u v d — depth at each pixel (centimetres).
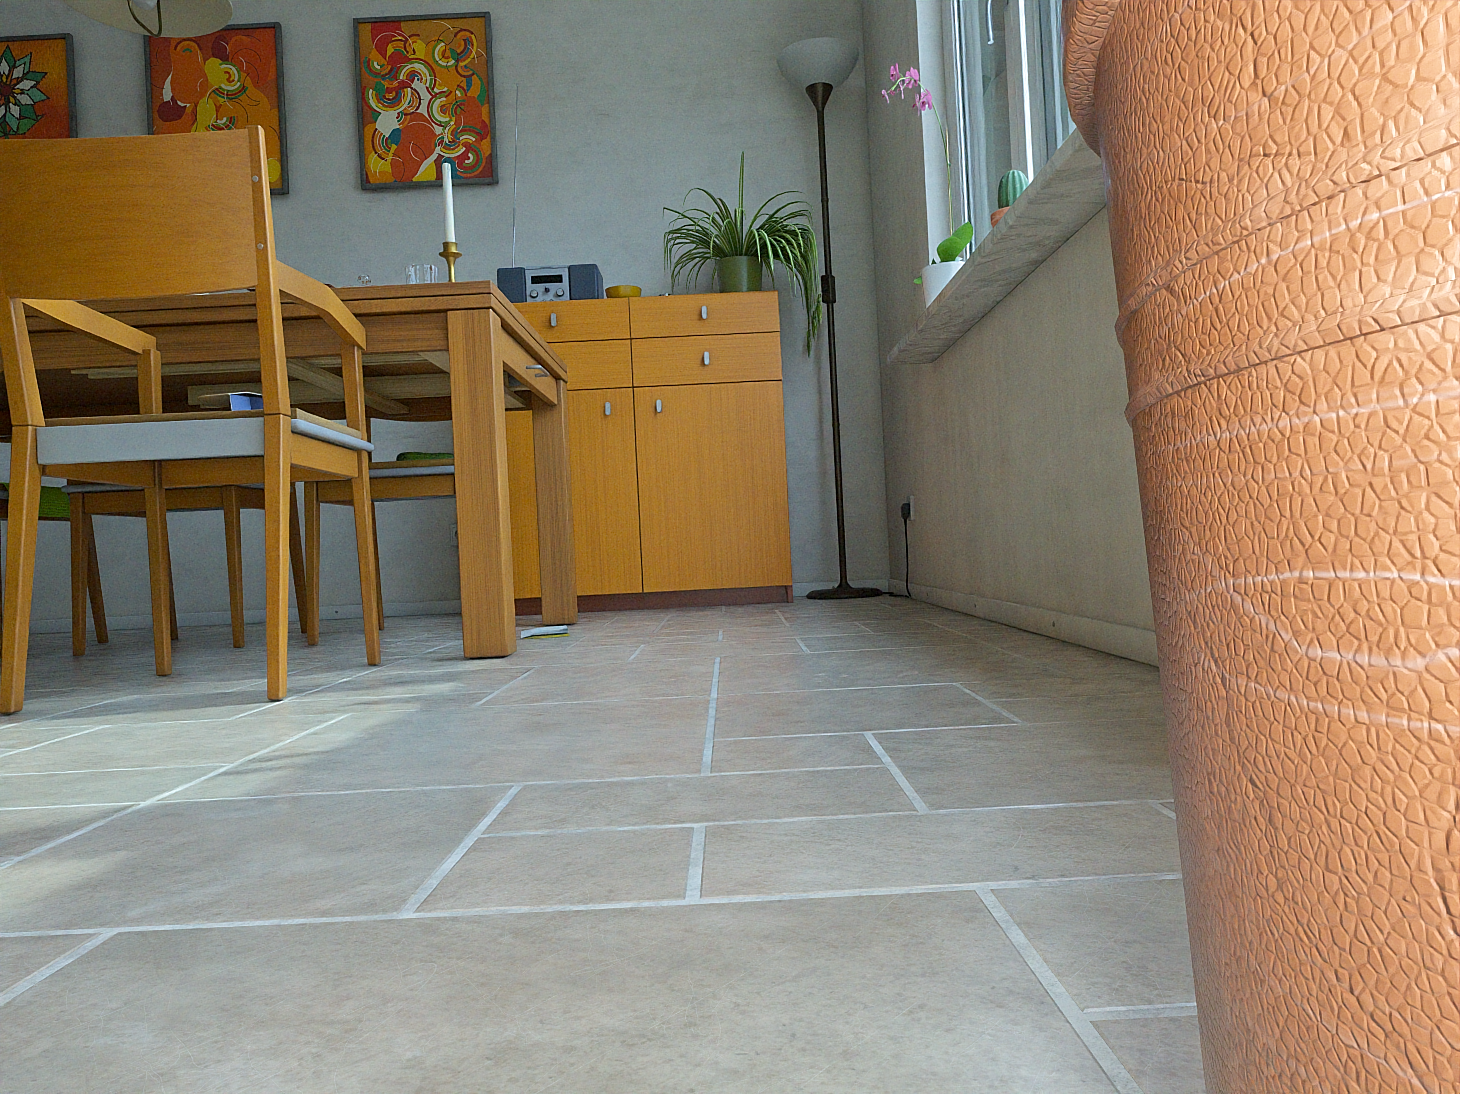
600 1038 42.9
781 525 353.9
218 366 228.9
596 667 183.9
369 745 115.4
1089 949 49.6
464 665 198.4
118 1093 40.1
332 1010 46.9
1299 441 9.4
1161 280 11.6
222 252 158.7
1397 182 8.1
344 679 184.7
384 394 278.5
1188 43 10.4
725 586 353.8
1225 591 10.9
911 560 349.9
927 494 316.3
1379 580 8.6
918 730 108.9
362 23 394.4
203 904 62.7
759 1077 39.1
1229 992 12.0
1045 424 196.8
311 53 397.8
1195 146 10.5
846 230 398.9
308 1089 39.8
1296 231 9.1
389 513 398.1
